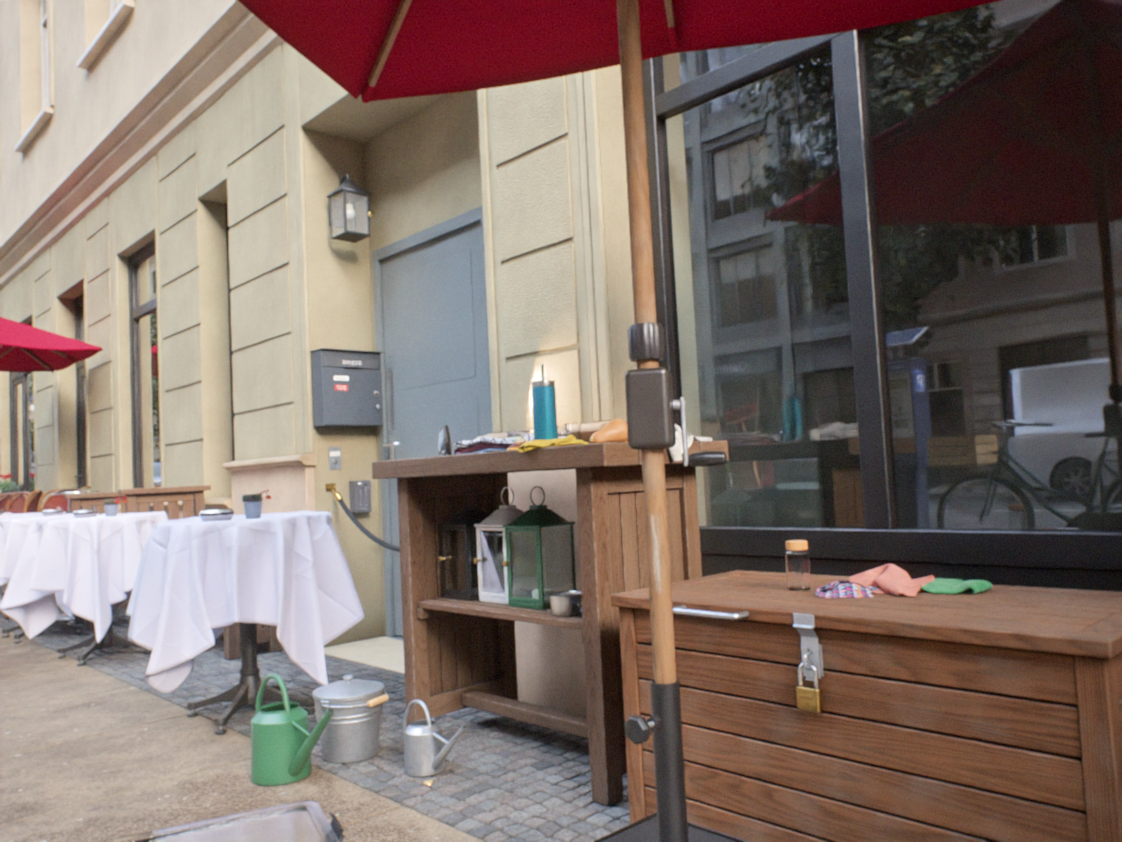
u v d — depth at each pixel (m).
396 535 4.725
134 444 6.921
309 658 3.084
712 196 3.878
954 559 2.344
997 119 3.737
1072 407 3.523
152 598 3.045
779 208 4.256
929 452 3.948
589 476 2.240
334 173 4.782
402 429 4.681
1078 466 3.506
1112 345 3.420
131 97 6.785
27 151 9.293
